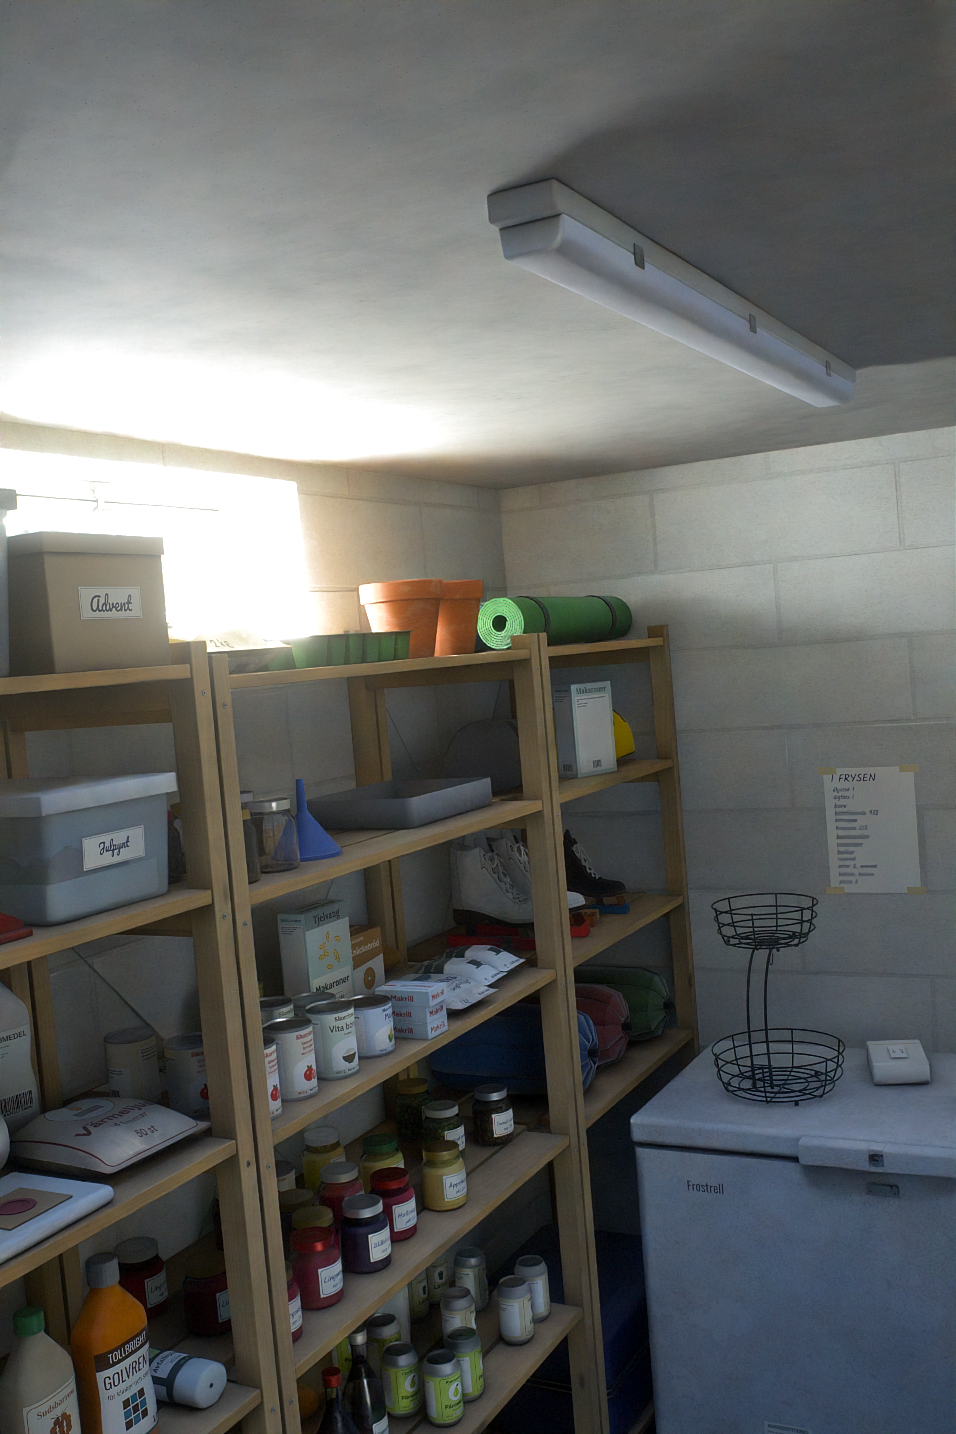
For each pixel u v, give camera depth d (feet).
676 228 4.619
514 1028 9.758
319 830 7.201
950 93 3.584
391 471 10.146
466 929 9.939
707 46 3.182
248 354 5.964
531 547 11.781
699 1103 9.587
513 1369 8.420
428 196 4.089
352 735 9.632
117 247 4.317
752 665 10.971
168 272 4.638
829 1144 8.683
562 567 11.663
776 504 10.777
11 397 6.416
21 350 5.534
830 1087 9.680
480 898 9.740
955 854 10.361
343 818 8.236
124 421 7.270
